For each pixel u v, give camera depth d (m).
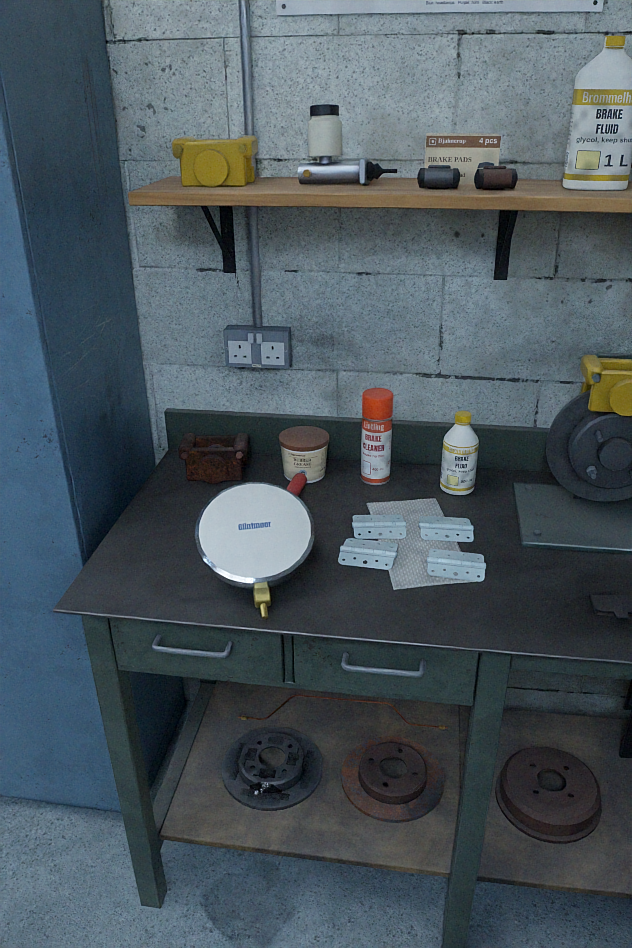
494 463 1.722
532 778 1.708
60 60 1.291
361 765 1.780
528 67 1.387
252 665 1.312
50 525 1.484
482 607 1.283
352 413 1.770
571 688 2.054
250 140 1.378
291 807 1.725
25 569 1.548
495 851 1.618
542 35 1.361
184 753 1.891
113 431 1.628
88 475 1.518
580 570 1.373
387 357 1.694
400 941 1.644
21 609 1.603
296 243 1.607
